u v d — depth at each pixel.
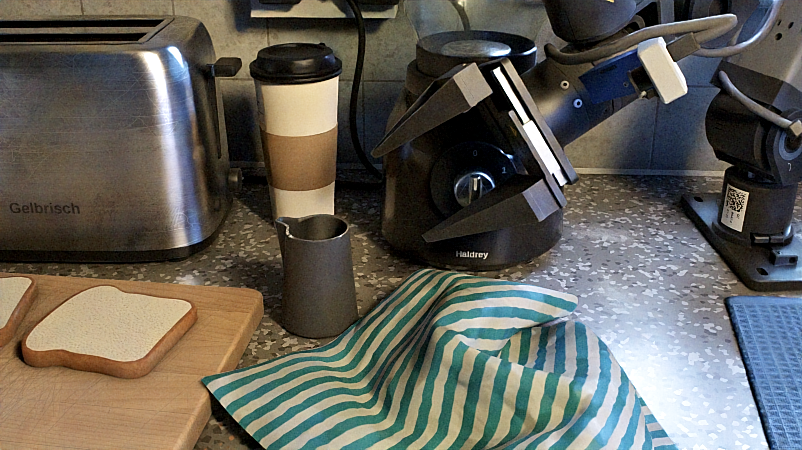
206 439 0.561
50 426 0.540
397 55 0.943
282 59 0.765
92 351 0.596
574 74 0.629
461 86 0.609
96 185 0.745
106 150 0.732
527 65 0.736
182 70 0.733
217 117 0.806
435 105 0.622
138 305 0.652
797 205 0.900
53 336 0.613
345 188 0.942
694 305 0.715
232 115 0.981
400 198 0.765
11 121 0.724
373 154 0.659
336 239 0.646
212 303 0.679
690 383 0.616
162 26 0.785
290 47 0.813
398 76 0.952
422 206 0.749
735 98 0.729
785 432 0.558
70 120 0.723
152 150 0.736
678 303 0.718
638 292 0.735
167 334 0.616
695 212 0.858
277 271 0.770
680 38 0.539
